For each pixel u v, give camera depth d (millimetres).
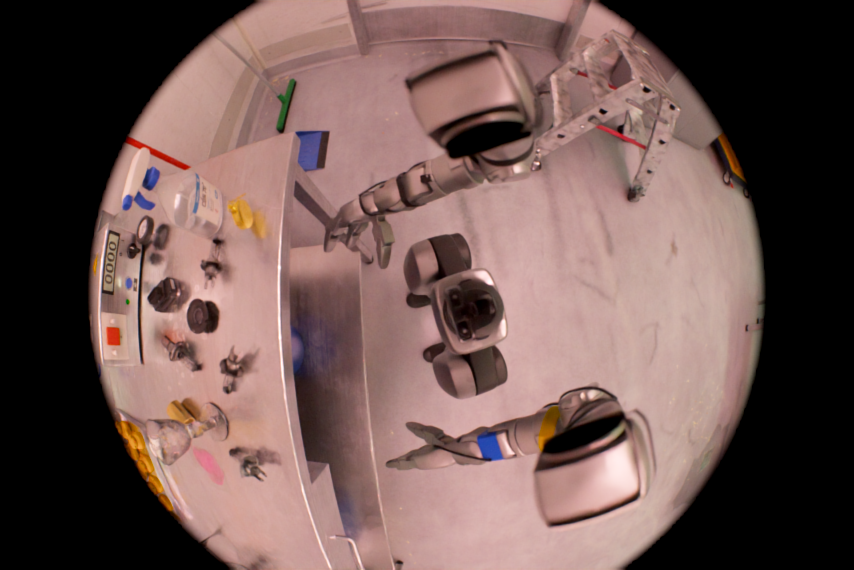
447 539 1123
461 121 150
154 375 382
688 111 958
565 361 1215
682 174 1315
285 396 379
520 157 277
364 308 1253
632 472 109
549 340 1226
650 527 1046
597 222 1280
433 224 1287
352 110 1366
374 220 504
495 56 136
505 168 327
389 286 1262
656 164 947
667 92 561
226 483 360
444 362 568
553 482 128
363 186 1313
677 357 1196
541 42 1356
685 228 1274
